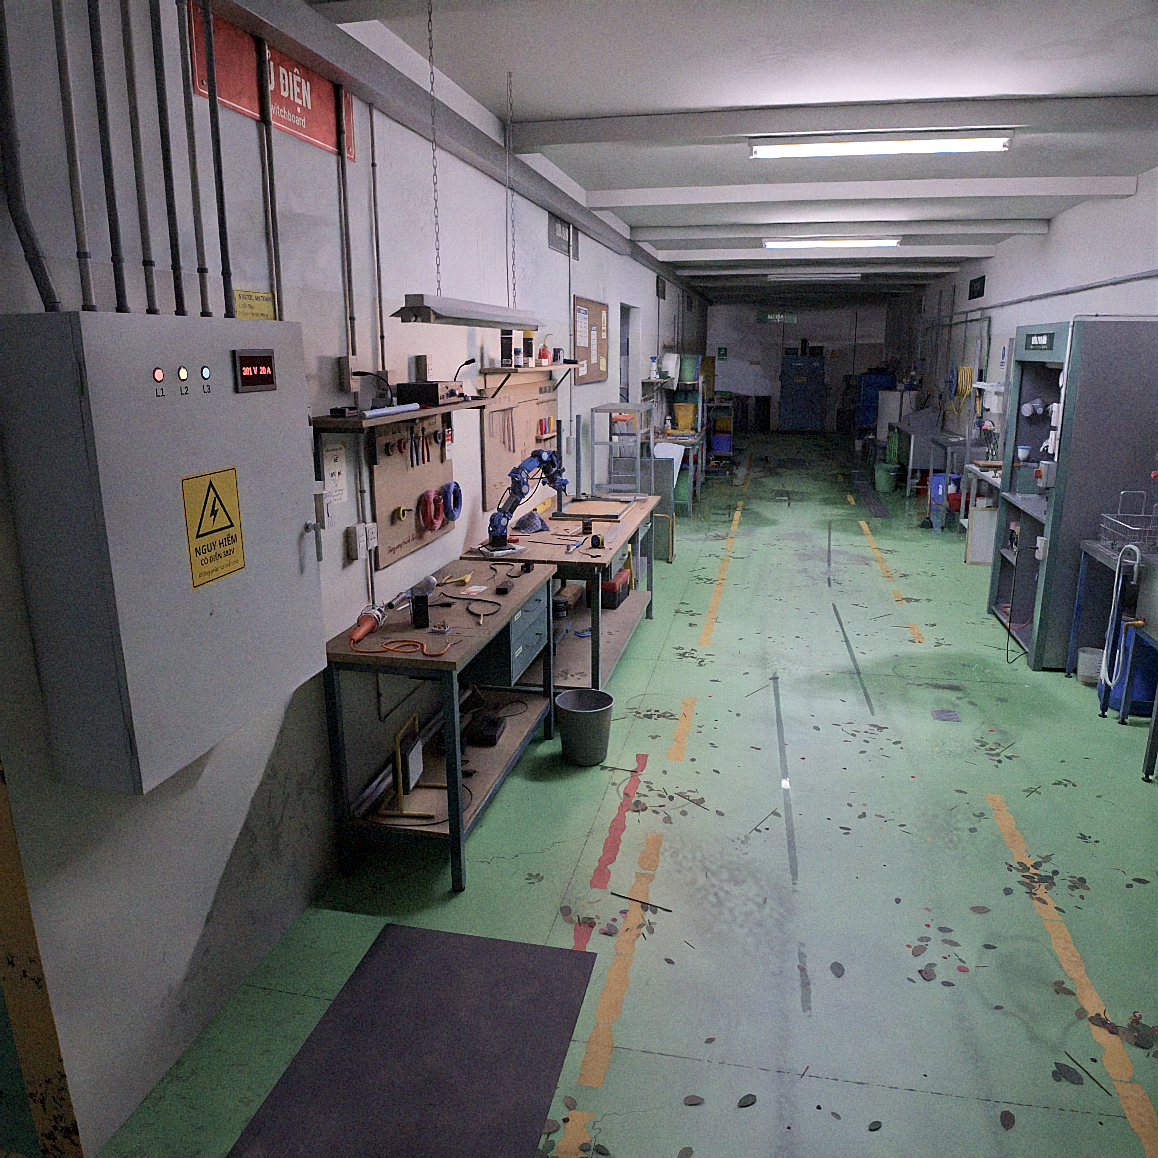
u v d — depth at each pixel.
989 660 5.293
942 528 9.227
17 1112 2.110
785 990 2.555
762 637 5.753
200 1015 2.388
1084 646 5.007
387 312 3.346
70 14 1.765
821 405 19.487
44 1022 1.869
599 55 3.524
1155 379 4.598
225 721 2.080
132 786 1.807
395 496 3.469
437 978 2.608
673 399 12.565
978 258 10.531
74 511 1.674
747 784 3.798
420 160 3.565
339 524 3.061
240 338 2.060
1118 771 3.865
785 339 20.221
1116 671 4.487
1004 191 5.953
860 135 4.276
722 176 6.012
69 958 1.907
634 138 4.470
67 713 1.798
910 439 10.994
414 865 3.203
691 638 5.741
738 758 4.042
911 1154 2.005
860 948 2.734
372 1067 2.270
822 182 6.191
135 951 2.120
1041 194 5.908
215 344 1.968
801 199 6.245
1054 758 4.002
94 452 1.632
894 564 7.702
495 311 3.236
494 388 4.601
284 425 2.271
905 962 2.665
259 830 2.650
